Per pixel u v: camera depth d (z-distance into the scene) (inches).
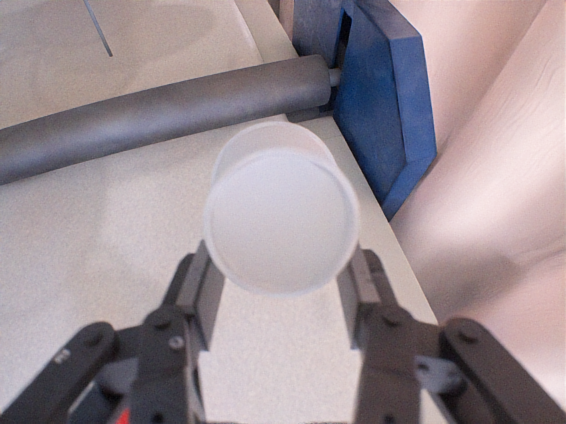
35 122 12.80
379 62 11.53
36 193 14.50
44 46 20.38
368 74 12.55
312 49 17.52
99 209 14.09
